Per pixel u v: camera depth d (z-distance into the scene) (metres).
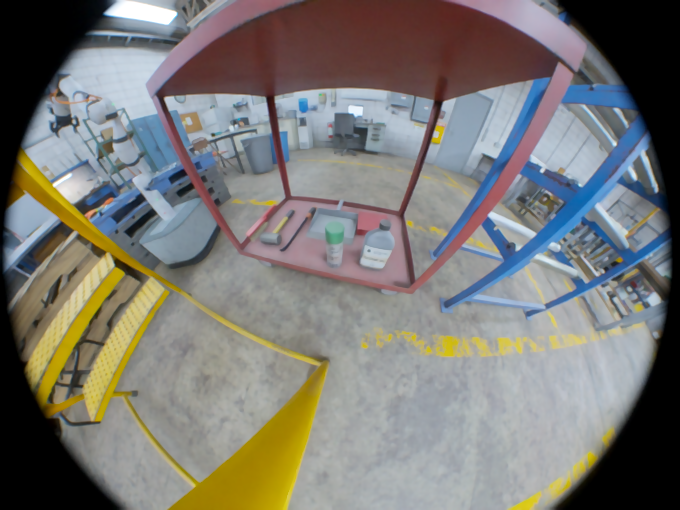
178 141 0.206
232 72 0.150
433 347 0.471
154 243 0.485
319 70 0.222
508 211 1.633
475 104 1.552
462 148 2.433
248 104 2.595
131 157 0.242
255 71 0.176
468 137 2.171
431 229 1.008
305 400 0.080
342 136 2.277
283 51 0.123
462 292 0.488
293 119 2.652
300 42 0.105
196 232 0.672
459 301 0.497
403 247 0.647
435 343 0.481
